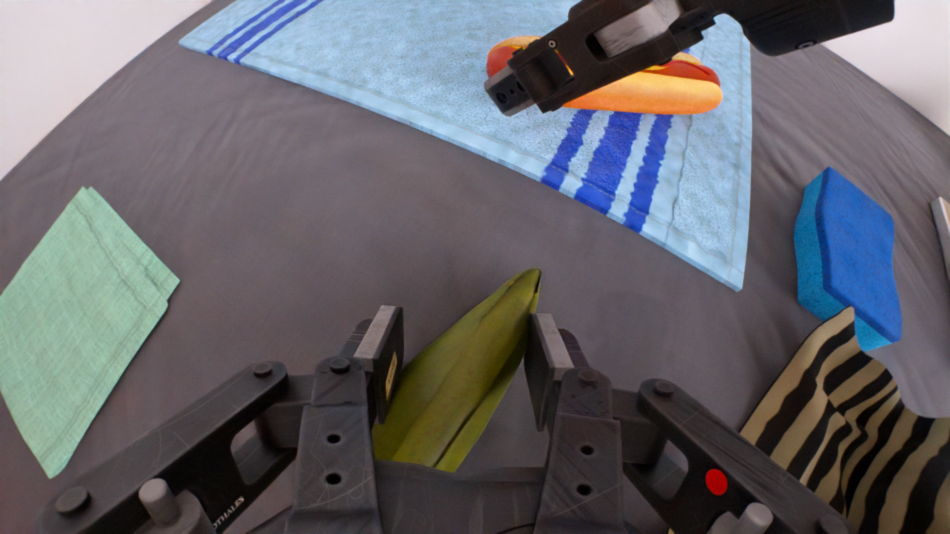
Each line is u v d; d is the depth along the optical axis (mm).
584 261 164
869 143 236
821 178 176
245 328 142
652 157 188
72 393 116
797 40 84
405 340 145
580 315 153
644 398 79
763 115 226
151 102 204
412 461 96
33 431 103
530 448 130
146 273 147
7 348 117
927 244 190
